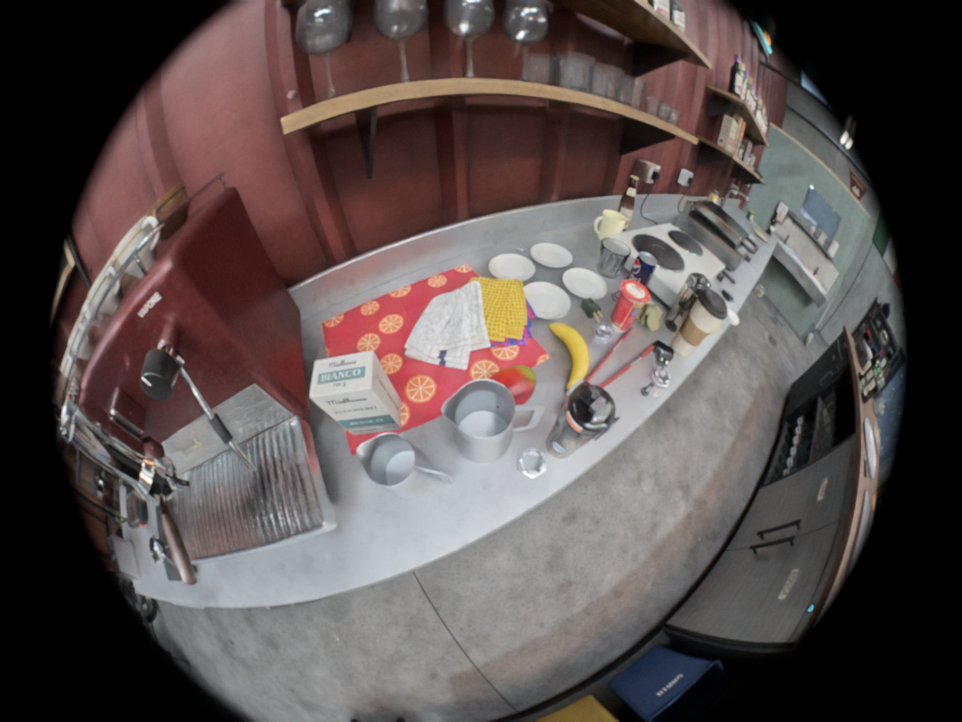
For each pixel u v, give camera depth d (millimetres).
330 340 556
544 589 879
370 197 527
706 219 771
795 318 1724
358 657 606
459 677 588
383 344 546
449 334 519
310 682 395
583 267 700
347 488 375
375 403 348
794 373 1435
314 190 413
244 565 253
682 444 1234
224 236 219
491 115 489
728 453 1147
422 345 505
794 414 986
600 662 575
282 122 162
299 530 248
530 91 265
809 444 652
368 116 252
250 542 220
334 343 551
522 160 632
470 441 338
